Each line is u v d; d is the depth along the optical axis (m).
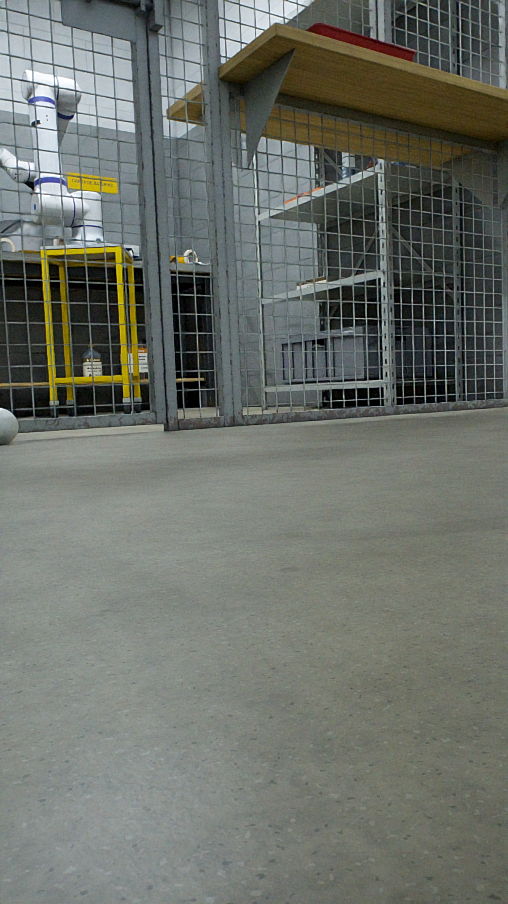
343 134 2.356
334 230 3.690
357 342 2.996
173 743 0.191
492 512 0.510
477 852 0.142
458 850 0.142
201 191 4.790
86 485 0.770
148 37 1.790
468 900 0.129
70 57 4.600
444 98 2.094
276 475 0.789
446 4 2.980
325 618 0.290
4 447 1.481
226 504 0.598
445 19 2.991
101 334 4.804
